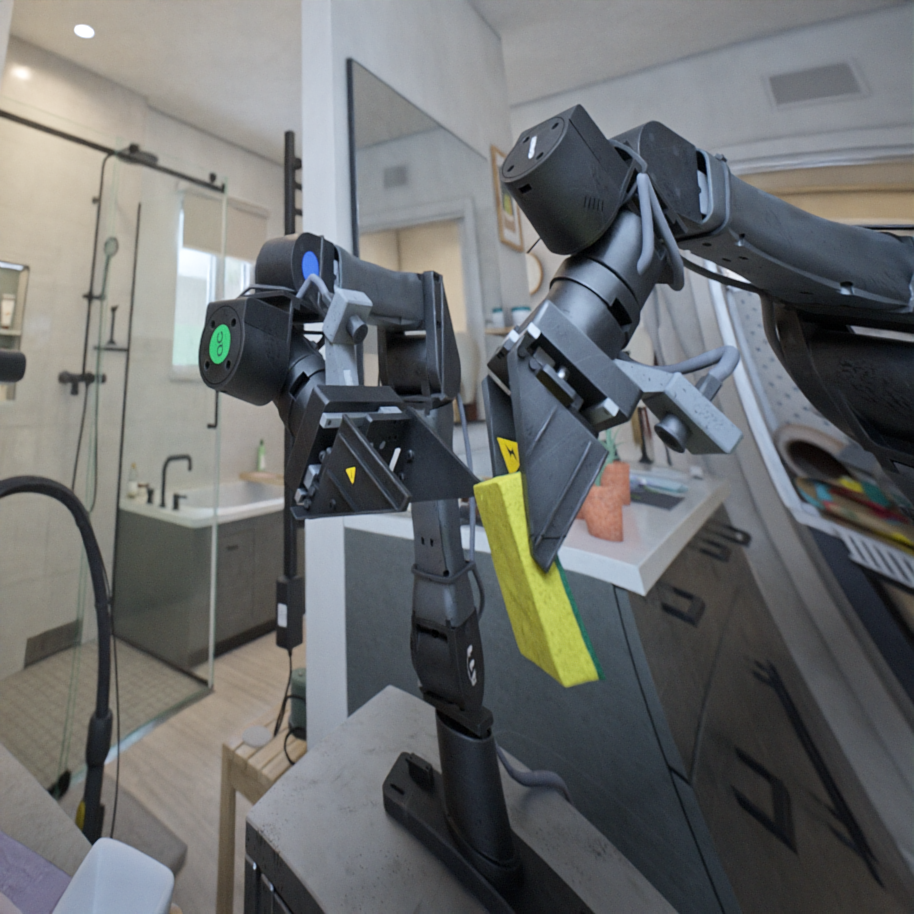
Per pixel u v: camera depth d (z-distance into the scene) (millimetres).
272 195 5103
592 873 679
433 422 687
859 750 2750
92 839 1304
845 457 2076
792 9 2990
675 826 1015
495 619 1177
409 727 785
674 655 1171
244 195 4816
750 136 3132
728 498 2929
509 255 2751
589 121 419
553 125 427
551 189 403
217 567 3004
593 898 660
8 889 613
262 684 2692
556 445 358
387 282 671
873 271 485
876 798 2739
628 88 3584
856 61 3001
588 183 399
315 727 1382
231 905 1483
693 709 1152
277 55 3499
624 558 1089
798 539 2812
